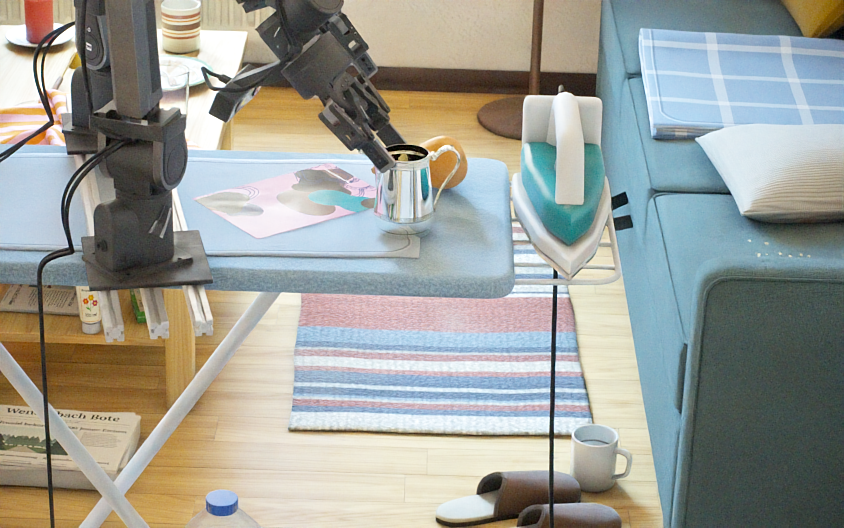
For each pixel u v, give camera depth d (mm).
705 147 4040
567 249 2548
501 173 2786
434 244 2578
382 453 3902
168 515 3686
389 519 3698
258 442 3924
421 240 2588
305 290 2505
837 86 4399
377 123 2599
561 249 2549
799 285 3228
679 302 3532
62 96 4129
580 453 3771
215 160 2793
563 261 2539
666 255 3701
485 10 5534
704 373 3291
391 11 5537
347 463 3866
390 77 5604
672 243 3734
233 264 2510
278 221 2622
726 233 3759
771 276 3230
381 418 4003
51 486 2553
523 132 2745
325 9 2476
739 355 3268
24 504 3701
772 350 3263
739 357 3269
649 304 3916
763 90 4366
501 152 5243
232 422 3989
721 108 4258
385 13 5539
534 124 2734
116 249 2397
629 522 3712
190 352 3966
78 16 2732
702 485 3367
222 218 2627
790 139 3890
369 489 3786
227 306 4429
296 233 2593
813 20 4698
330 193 2706
